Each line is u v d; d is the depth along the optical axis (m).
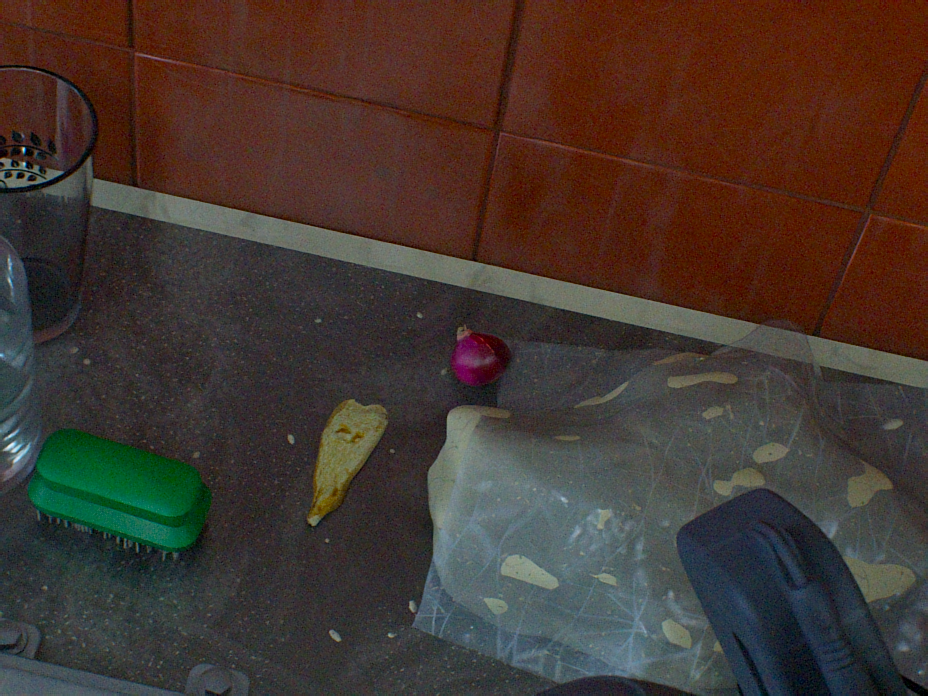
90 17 1.079
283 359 1.136
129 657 1.014
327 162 1.136
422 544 1.074
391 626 1.042
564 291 1.180
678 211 1.115
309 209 1.172
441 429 1.120
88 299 1.145
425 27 1.039
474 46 1.044
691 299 1.173
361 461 1.096
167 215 1.185
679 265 1.151
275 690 1.012
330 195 1.159
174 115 1.129
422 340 1.156
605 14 1.009
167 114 1.129
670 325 1.180
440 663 1.033
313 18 1.049
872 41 0.991
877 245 1.107
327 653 1.028
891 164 1.057
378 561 1.065
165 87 1.112
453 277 1.182
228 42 1.075
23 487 1.066
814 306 1.158
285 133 1.124
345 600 1.048
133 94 1.124
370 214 1.166
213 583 1.045
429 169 1.125
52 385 1.107
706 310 1.178
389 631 1.040
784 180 1.081
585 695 0.432
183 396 1.113
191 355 1.130
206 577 1.046
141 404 1.106
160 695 0.979
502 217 1.146
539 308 1.180
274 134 1.126
